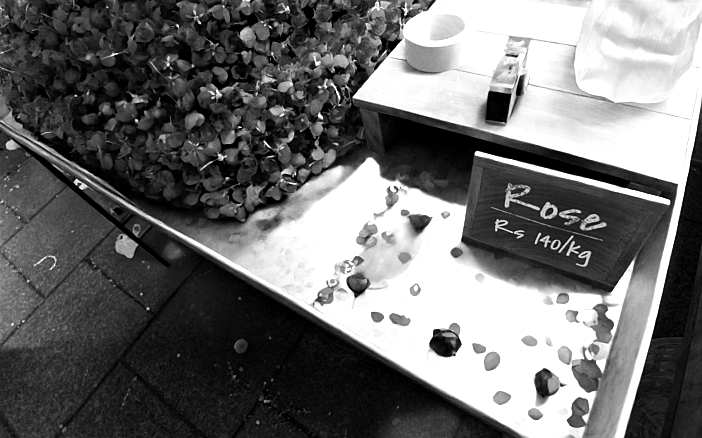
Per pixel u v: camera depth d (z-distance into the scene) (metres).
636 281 0.444
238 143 0.592
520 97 0.523
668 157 0.422
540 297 0.480
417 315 0.501
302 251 0.593
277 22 0.605
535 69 0.551
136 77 0.609
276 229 0.627
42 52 0.647
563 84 0.522
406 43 0.588
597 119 0.474
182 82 0.578
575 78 0.525
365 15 0.660
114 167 0.633
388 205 0.601
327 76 0.615
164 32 0.546
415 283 0.525
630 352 0.367
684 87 0.478
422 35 0.626
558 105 0.501
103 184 0.602
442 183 0.605
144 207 0.722
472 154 0.627
